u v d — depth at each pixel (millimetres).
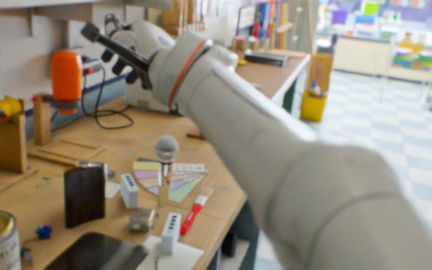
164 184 1029
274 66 2728
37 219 961
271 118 294
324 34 7121
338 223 204
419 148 4243
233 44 3038
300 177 224
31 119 1379
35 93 1255
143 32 624
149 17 1953
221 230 989
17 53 1266
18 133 1078
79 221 950
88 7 1229
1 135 1098
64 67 1165
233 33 3296
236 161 291
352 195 210
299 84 2996
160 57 517
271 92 2142
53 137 1355
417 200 3217
